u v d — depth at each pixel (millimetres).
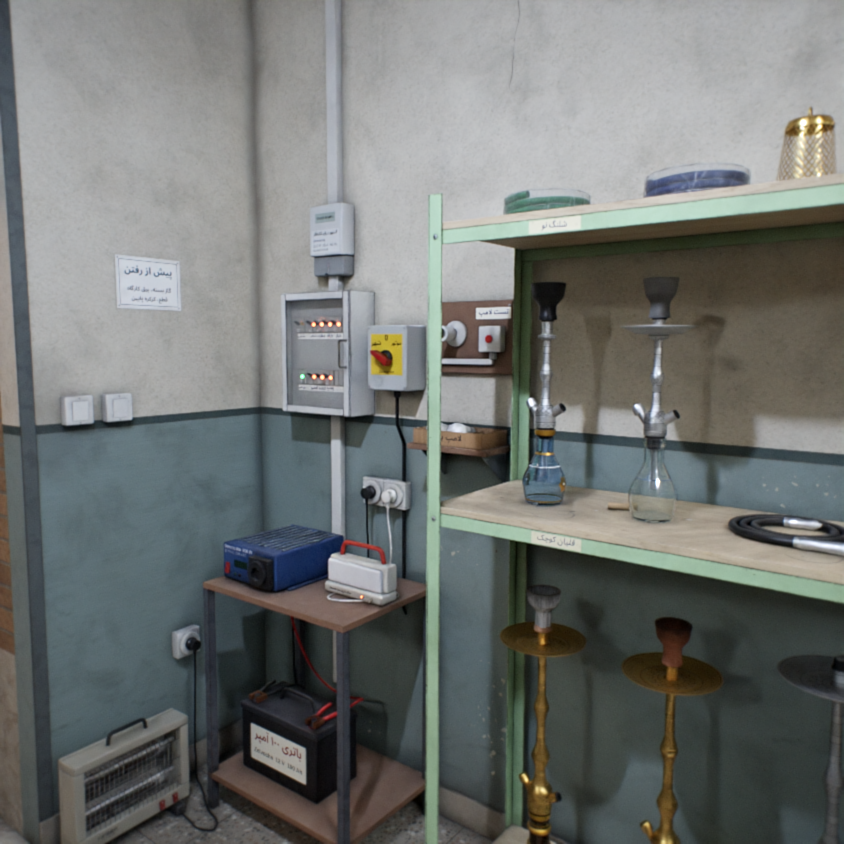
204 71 2354
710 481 1701
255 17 2479
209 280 2420
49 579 2067
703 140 1649
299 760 2150
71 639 2131
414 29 2094
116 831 2119
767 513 1583
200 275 2391
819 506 1569
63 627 2109
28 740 2097
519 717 2031
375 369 2164
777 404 1601
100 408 2150
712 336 1671
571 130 1834
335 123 2264
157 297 2270
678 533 1411
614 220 1340
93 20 2062
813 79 1512
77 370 2088
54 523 2067
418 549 2246
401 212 2177
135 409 2239
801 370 1568
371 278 2268
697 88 1648
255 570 2130
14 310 1940
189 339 2374
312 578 2233
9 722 2163
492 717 2131
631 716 1869
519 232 1459
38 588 2041
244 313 2543
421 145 2113
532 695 2042
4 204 1917
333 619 1925
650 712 1837
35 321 1988
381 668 2381
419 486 2222
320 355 2267
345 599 2075
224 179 2441
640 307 1765
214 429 2476
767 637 1655
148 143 2216
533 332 1945
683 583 1759
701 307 1680
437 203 1567
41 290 1995
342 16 2250
